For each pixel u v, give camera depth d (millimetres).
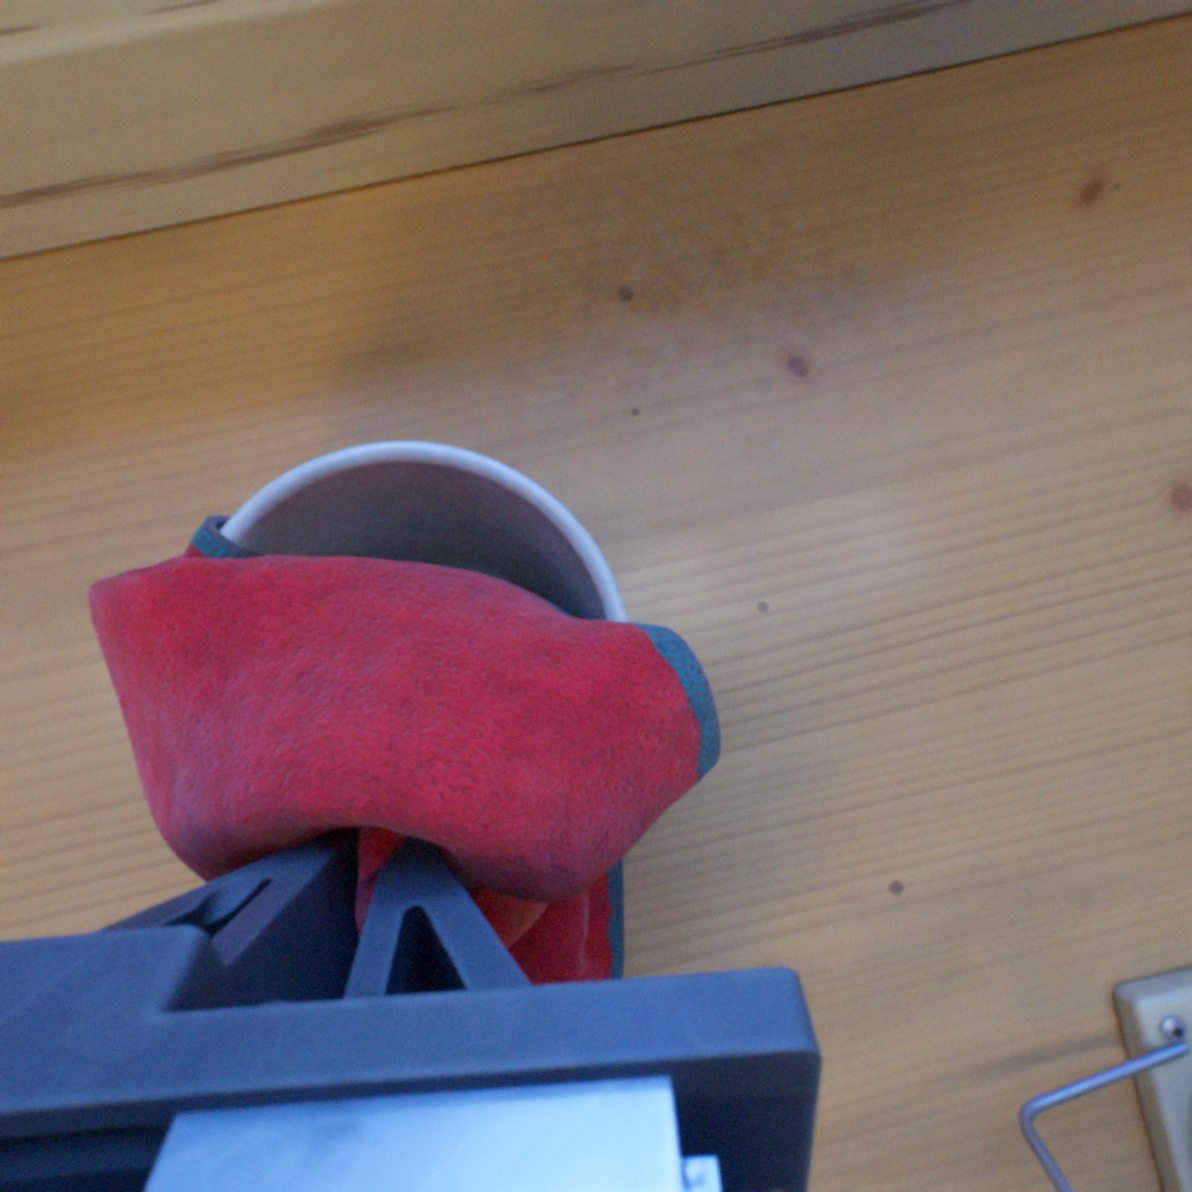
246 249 224
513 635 120
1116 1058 231
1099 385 234
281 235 225
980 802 231
